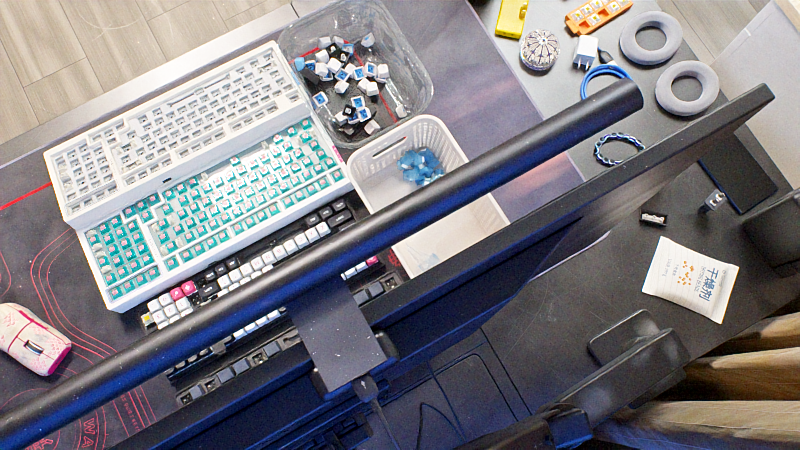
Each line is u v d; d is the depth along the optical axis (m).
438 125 0.971
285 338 0.979
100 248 0.994
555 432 0.704
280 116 1.017
